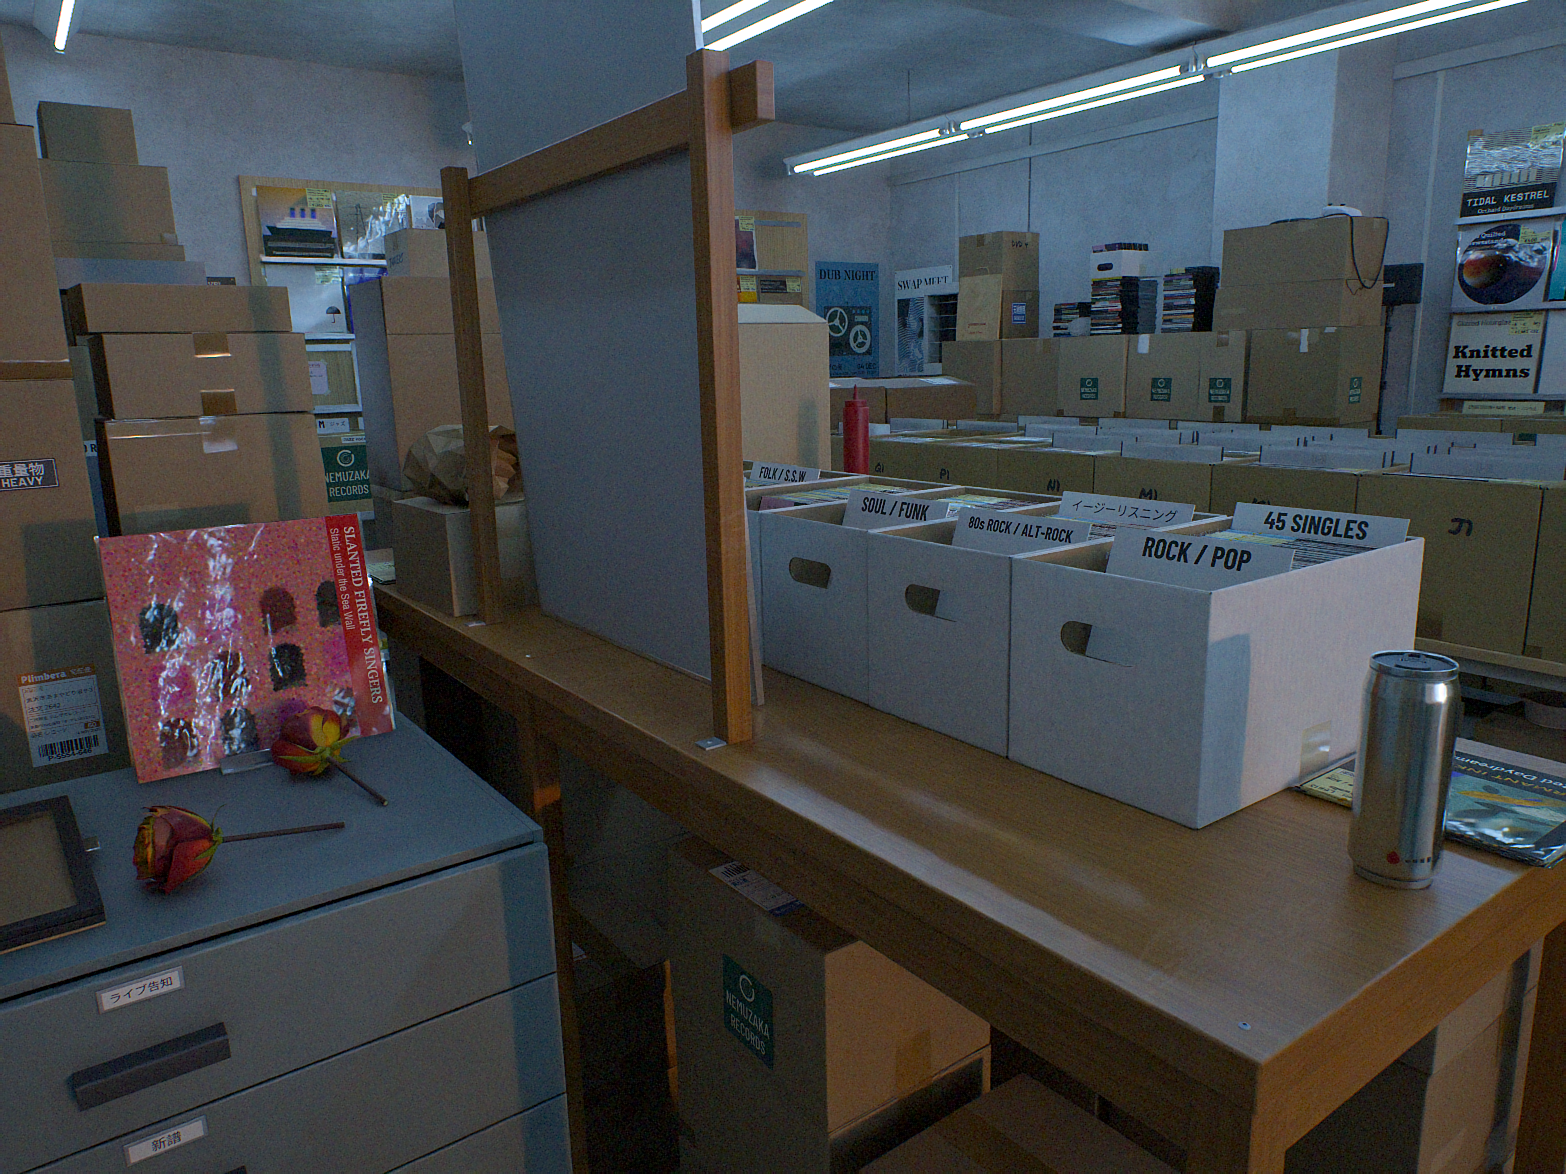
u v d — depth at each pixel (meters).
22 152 1.542
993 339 5.054
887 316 6.945
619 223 1.234
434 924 1.124
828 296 6.640
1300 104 4.222
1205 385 4.186
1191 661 0.851
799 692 1.257
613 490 1.393
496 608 1.628
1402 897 0.759
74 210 2.733
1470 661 2.195
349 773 1.316
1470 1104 0.984
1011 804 0.932
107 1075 0.940
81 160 2.740
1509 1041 1.019
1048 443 3.238
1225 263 4.122
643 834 2.192
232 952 1.008
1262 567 0.930
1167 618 0.863
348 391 5.048
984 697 1.047
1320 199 4.212
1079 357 4.642
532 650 1.473
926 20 4.397
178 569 1.395
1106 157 5.491
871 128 6.474
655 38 1.096
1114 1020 0.667
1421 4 3.268
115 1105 0.969
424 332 2.345
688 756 1.069
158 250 2.831
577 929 1.851
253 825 1.231
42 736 1.656
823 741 1.096
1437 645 2.205
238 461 1.794
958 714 1.081
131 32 4.273
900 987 1.098
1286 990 0.653
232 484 1.794
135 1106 0.979
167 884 1.054
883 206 6.787
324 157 4.858
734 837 1.041
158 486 1.731
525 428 1.584
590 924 1.866
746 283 6.236
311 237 4.830
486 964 1.166
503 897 1.166
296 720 1.356
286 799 1.303
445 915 1.129
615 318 1.290
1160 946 0.705
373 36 4.410
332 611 1.491
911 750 1.064
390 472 2.415
